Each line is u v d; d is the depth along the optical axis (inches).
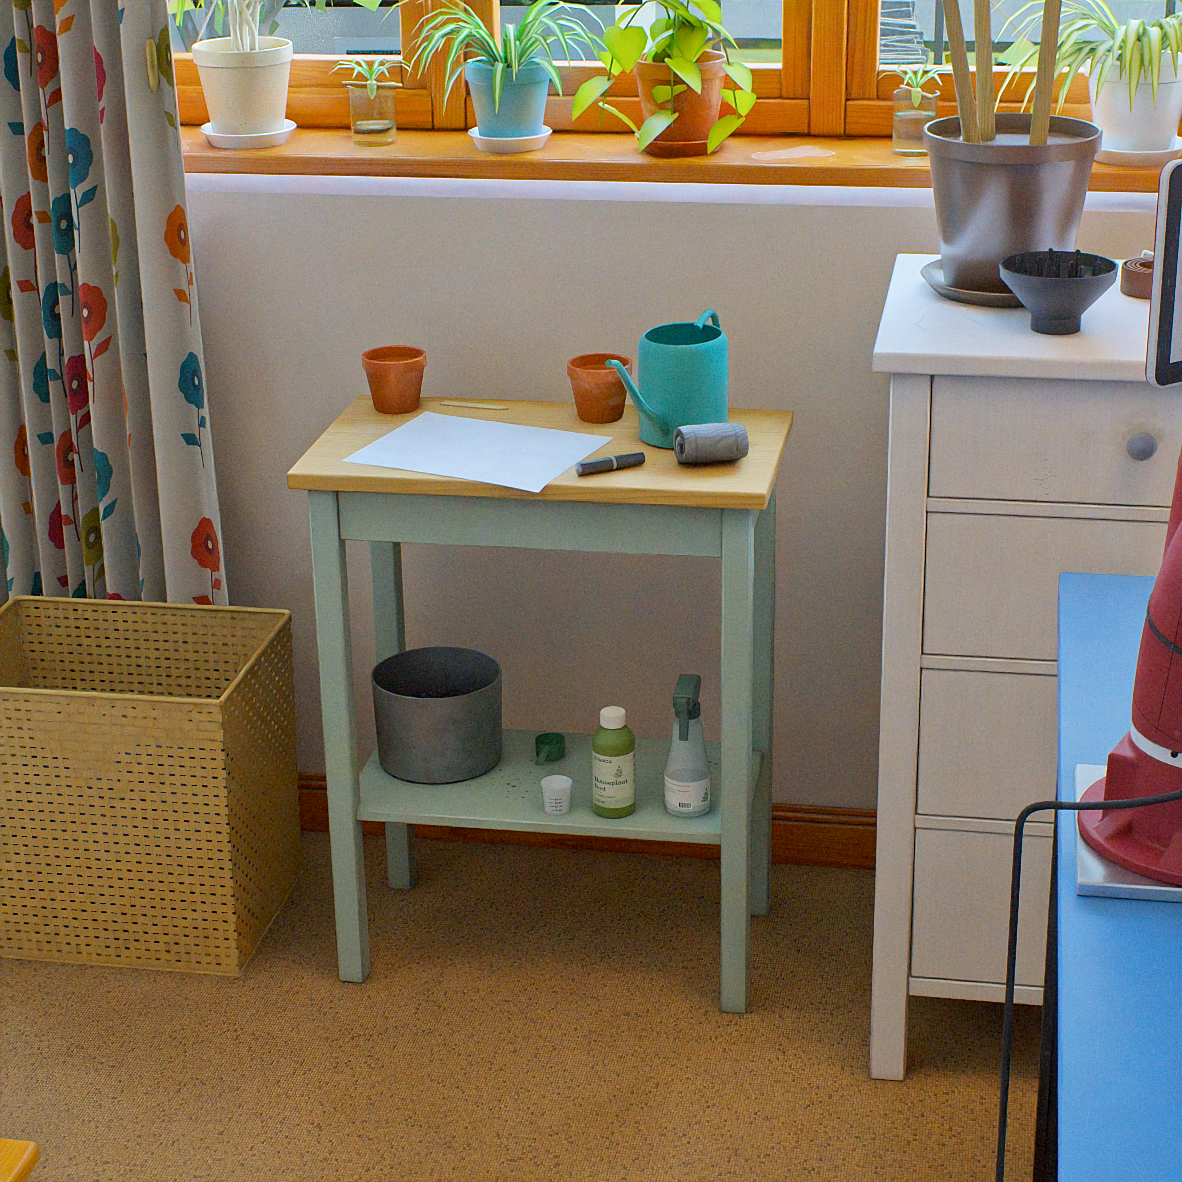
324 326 132.39
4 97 126.86
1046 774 110.41
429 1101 116.84
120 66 126.39
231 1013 124.71
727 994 123.48
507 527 116.38
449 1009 124.71
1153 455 103.02
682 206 126.30
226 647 134.70
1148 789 73.19
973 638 108.58
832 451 129.82
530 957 129.53
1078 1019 65.86
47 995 126.69
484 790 125.71
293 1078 118.93
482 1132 114.32
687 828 121.28
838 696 135.10
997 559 106.98
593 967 128.44
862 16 128.93
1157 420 103.36
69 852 127.05
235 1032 122.98
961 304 111.06
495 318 130.44
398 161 127.66
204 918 127.22
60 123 127.53
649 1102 116.44
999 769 110.74
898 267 117.82
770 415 123.50
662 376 117.06
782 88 131.14
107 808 125.57
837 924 132.30
